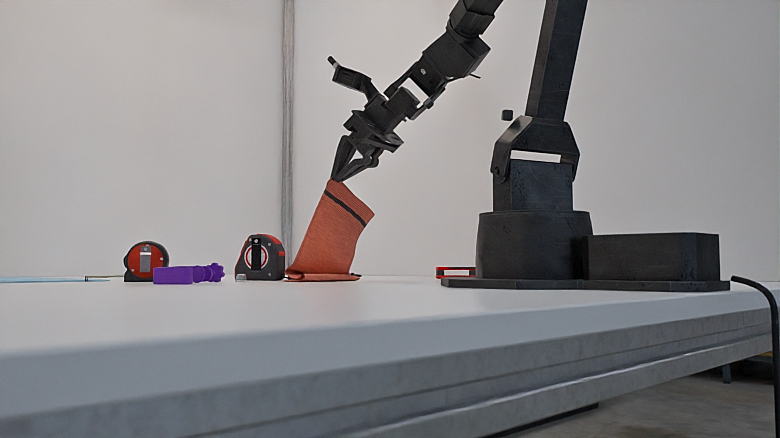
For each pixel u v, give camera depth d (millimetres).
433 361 344
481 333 357
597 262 686
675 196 1139
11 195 1362
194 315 333
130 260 971
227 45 1739
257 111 1796
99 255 1482
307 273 1069
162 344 230
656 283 630
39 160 1403
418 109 985
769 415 3739
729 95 1088
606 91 1232
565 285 680
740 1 1083
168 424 241
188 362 237
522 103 1354
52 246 1413
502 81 1389
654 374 530
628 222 1192
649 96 1177
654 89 1172
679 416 3711
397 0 1605
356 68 1691
